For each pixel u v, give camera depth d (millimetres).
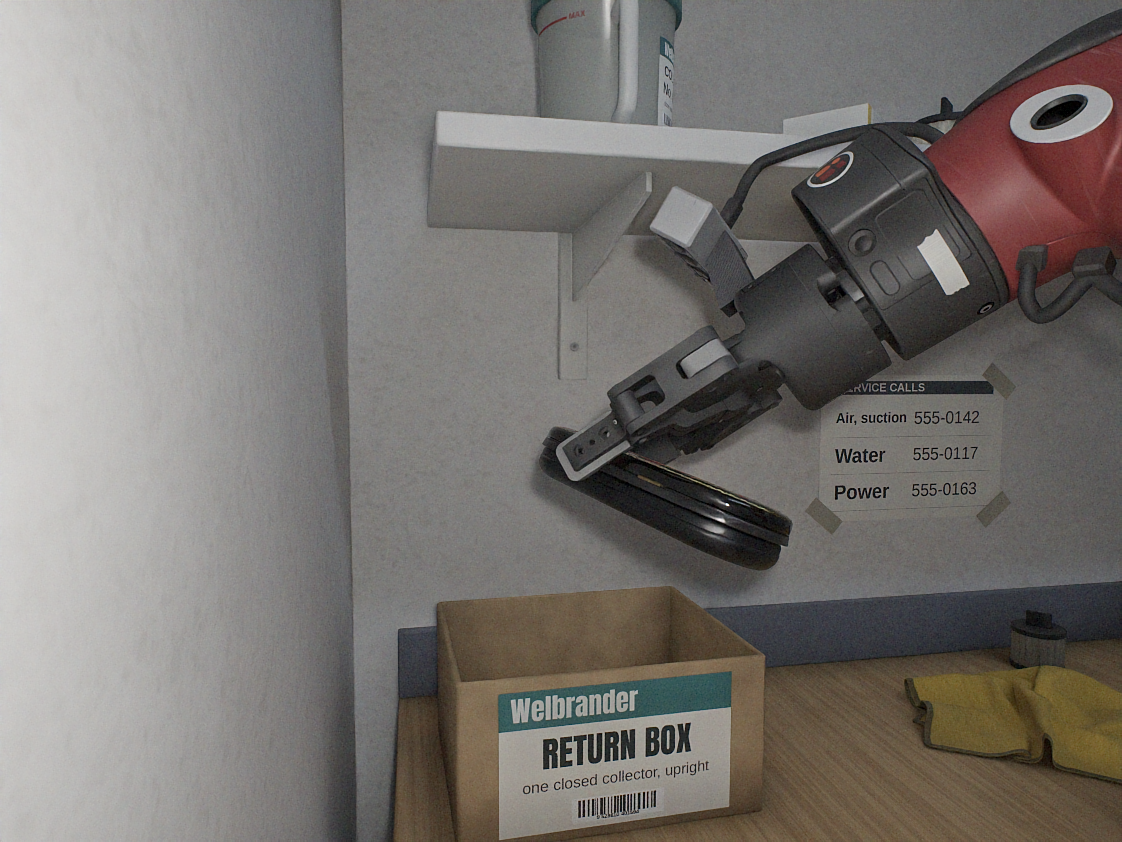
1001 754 563
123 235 149
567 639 626
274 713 301
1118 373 827
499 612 611
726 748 487
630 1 478
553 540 712
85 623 130
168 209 177
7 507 105
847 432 764
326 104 523
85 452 130
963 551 803
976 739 589
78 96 130
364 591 680
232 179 242
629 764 472
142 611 157
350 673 654
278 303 323
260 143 288
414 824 482
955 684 653
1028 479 813
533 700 454
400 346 671
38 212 115
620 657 639
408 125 659
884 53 745
